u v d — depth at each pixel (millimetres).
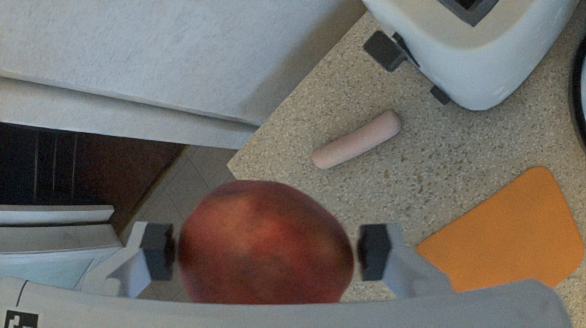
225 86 547
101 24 347
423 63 356
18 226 1577
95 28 346
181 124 548
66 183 2272
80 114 412
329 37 611
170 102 500
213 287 148
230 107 592
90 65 374
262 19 489
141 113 481
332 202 518
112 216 2039
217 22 446
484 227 428
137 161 1969
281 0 483
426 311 113
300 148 544
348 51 522
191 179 1799
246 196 159
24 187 1728
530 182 407
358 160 506
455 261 439
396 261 148
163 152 1889
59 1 295
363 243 161
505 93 391
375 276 157
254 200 158
